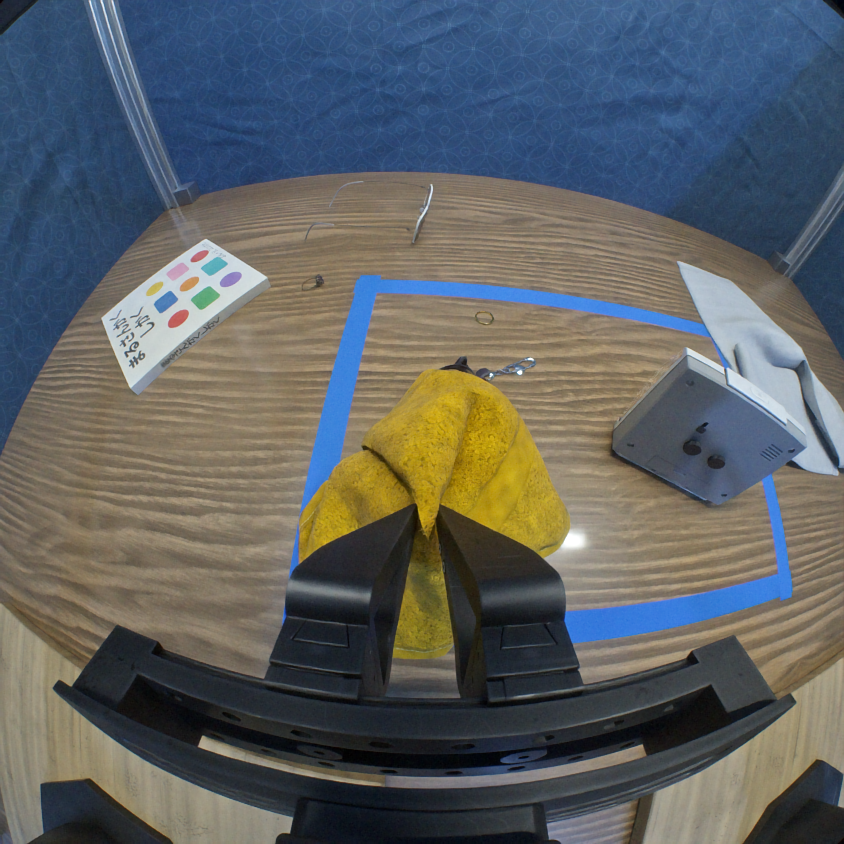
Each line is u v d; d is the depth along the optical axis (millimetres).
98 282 378
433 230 383
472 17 241
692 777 101
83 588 179
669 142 341
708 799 86
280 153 448
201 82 300
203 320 295
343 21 250
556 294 327
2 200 156
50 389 278
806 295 401
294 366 280
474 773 52
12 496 208
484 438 188
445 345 290
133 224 418
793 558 184
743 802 73
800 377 266
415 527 138
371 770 52
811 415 256
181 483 228
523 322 305
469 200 430
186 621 179
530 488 192
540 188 469
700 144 320
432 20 251
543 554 203
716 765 101
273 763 126
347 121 403
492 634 61
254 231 400
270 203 444
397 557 96
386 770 53
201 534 210
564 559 205
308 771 126
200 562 201
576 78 298
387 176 477
